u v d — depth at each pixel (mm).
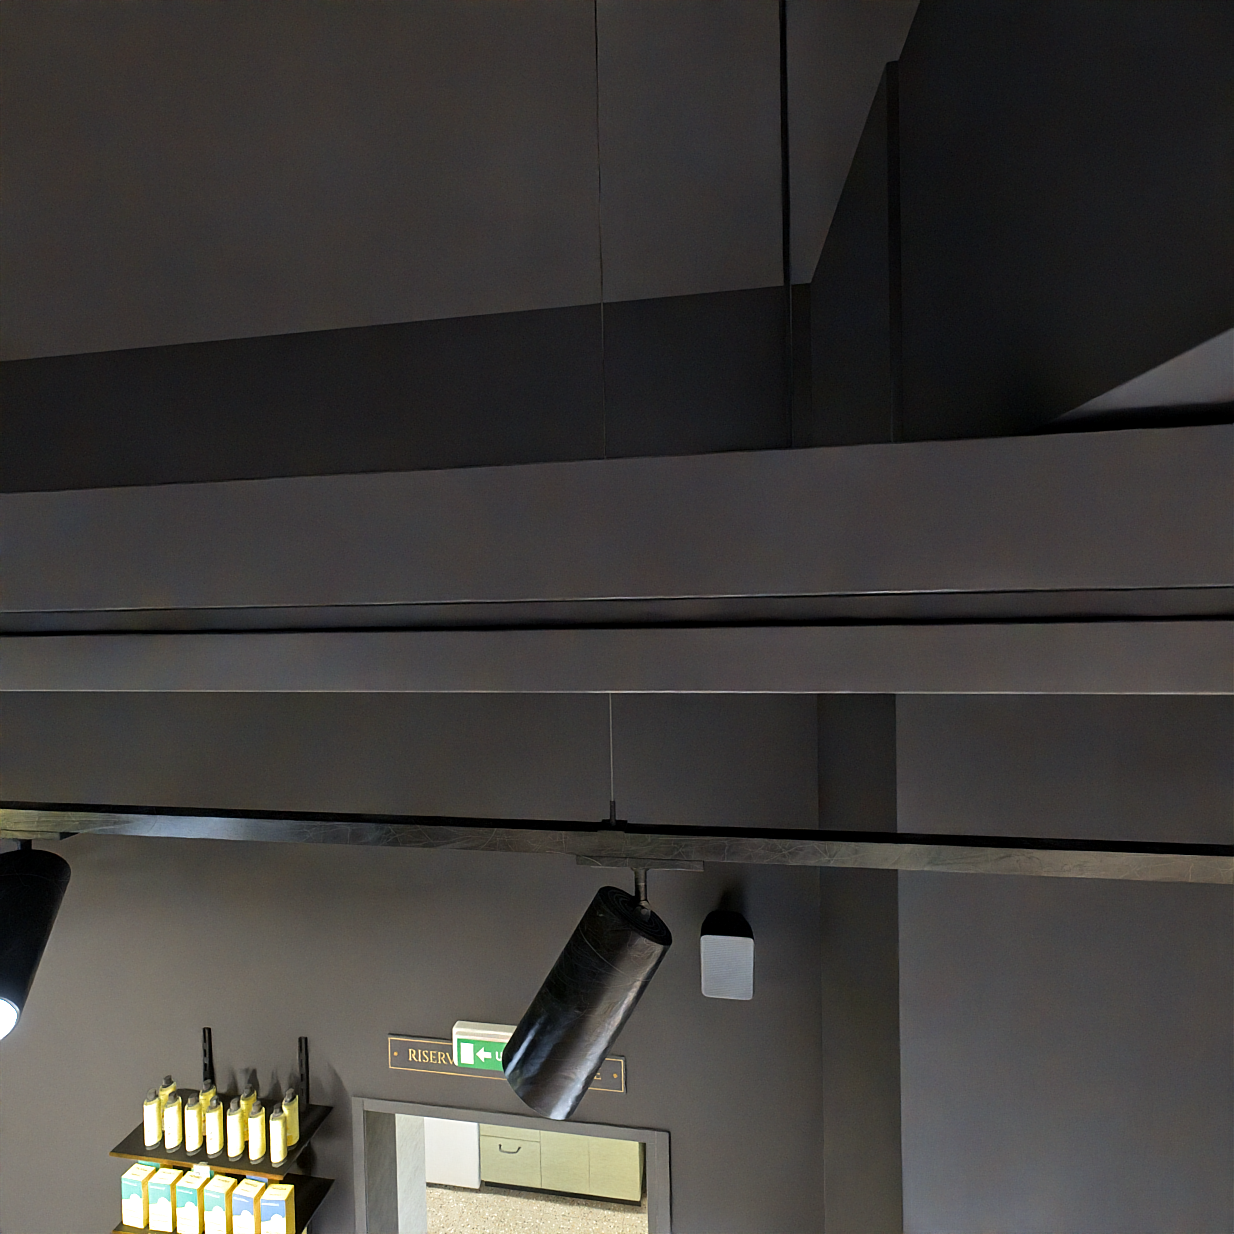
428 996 1964
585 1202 3732
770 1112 1804
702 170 1273
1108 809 990
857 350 1239
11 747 2194
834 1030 1596
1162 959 983
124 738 2120
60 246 1492
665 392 1811
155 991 2121
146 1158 1832
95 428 2115
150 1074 2130
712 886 1818
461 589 654
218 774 2066
